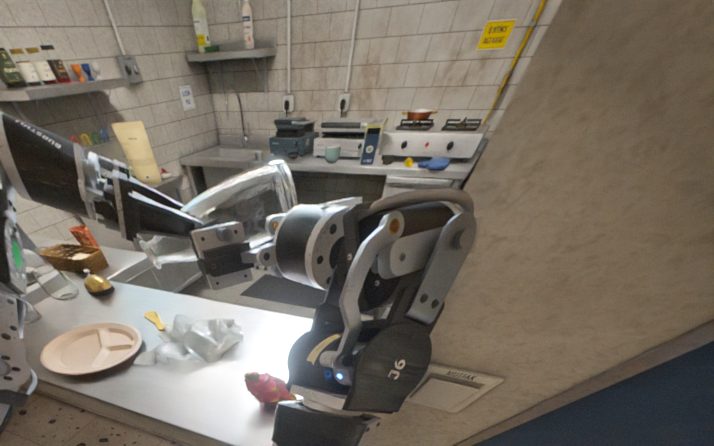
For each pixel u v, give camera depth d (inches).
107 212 7.45
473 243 4.80
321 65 67.93
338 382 7.21
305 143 73.85
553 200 5.56
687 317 6.52
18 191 8.00
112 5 54.81
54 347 24.23
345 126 65.74
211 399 20.64
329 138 70.53
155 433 61.15
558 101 4.51
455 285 7.82
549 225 5.93
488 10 54.01
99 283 29.17
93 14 53.23
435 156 65.65
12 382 9.71
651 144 4.55
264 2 62.61
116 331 25.76
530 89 4.50
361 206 5.00
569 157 4.99
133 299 29.62
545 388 10.01
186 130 79.21
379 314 7.16
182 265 85.86
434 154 65.41
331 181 89.03
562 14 3.86
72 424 66.31
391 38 60.85
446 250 4.63
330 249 6.58
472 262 7.12
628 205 5.26
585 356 8.33
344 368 6.23
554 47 4.10
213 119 84.63
